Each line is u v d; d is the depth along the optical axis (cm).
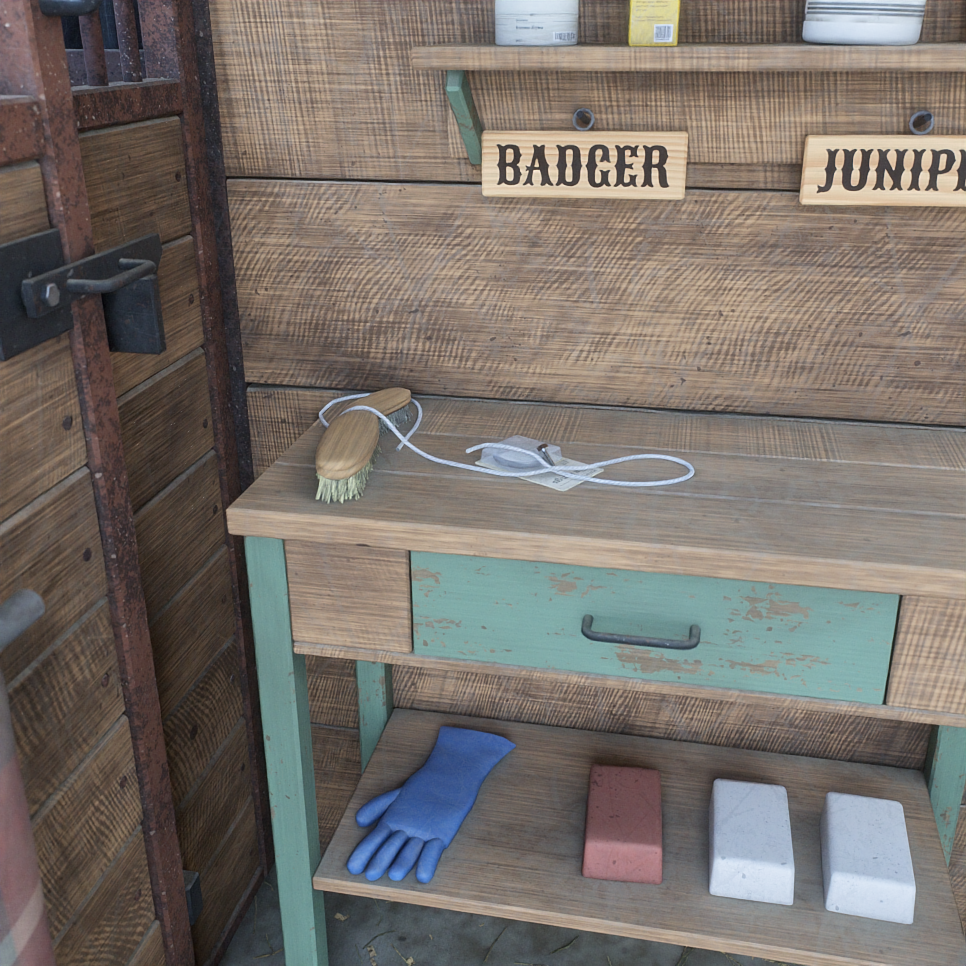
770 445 133.6
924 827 146.1
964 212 128.4
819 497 119.2
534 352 145.5
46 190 96.5
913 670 110.4
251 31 137.1
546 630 117.1
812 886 136.3
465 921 176.1
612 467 127.4
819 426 139.6
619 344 142.8
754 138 127.9
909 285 132.8
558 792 152.7
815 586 107.1
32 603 80.9
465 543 113.0
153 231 132.8
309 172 142.5
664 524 113.1
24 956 76.3
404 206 141.5
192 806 155.6
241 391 156.2
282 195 144.3
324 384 153.5
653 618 113.9
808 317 136.6
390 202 141.7
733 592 110.9
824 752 159.8
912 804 150.3
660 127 129.5
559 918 132.2
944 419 138.0
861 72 123.0
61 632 103.6
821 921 131.1
